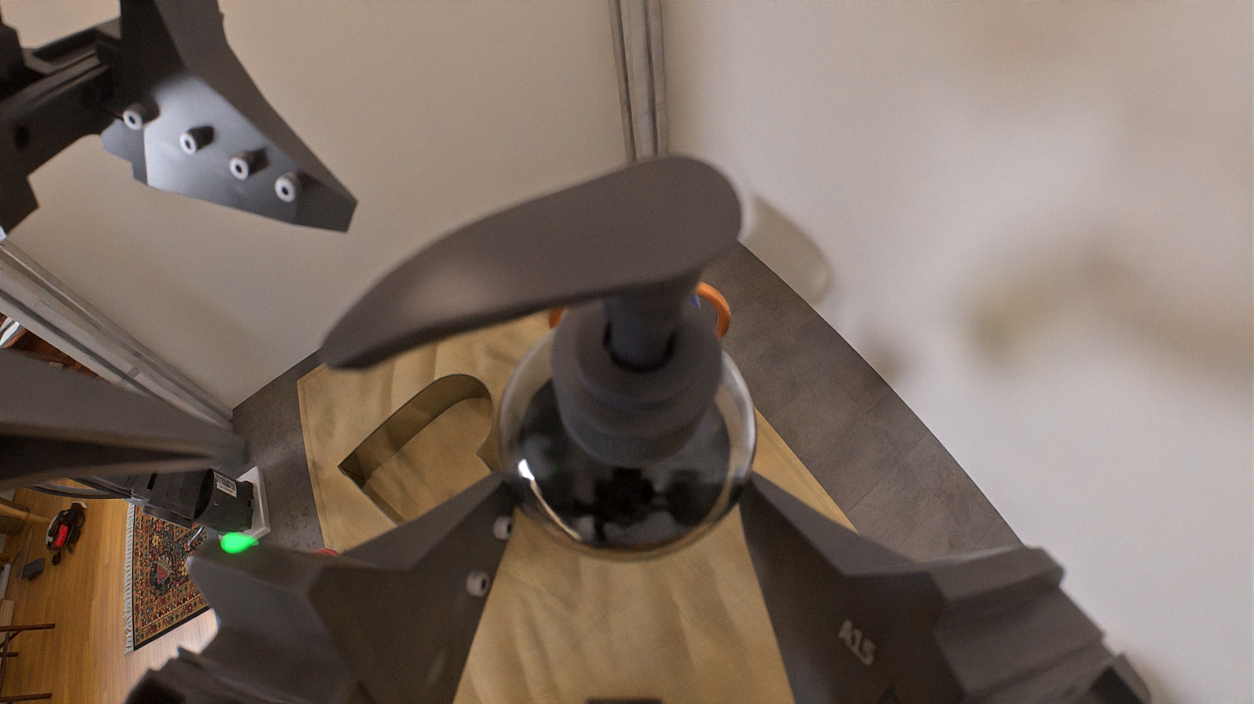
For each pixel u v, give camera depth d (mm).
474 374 424
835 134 288
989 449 283
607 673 270
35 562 1025
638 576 311
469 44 331
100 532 1174
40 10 105
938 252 259
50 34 116
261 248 341
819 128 298
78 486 1321
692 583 304
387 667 55
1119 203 129
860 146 274
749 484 110
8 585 967
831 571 69
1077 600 222
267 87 250
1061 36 115
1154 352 135
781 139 342
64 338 211
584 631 289
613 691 262
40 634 858
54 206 175
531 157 464
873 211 297
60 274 203
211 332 353
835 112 275
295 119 285
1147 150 106
